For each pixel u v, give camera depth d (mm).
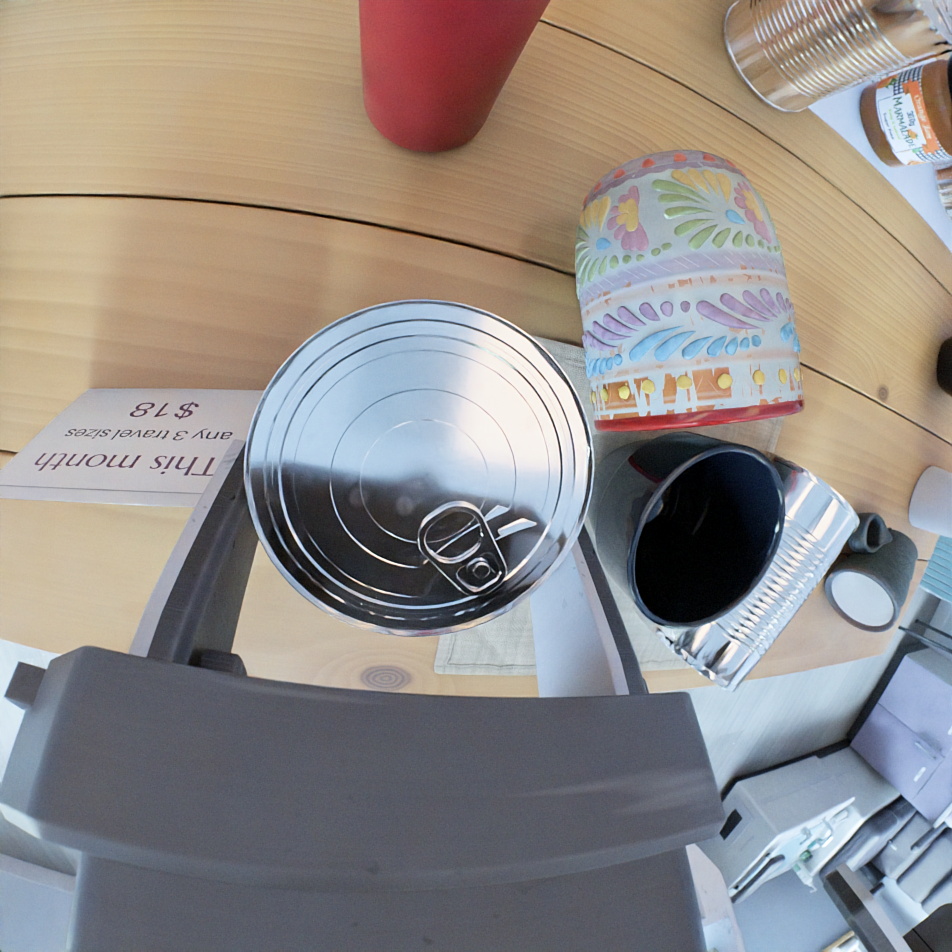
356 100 147
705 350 126
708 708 1554
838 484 275
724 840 1734
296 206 157
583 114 167
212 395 167
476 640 240
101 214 136
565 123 168
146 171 136
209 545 72
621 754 55
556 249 186
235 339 168
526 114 163
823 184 201
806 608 310
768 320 122
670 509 225
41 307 140
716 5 155
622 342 142
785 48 137
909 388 269
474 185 170
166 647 55
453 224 174
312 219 161
